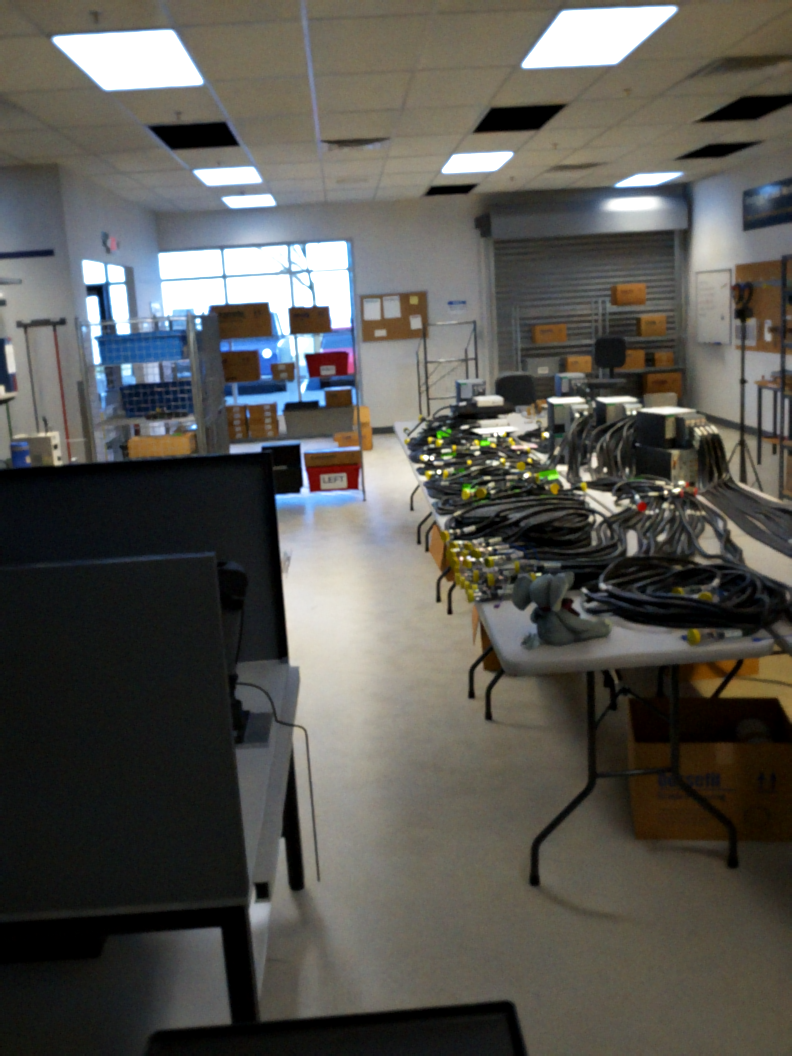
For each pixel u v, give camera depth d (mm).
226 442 8929
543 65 6154
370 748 4112
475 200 13662
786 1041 2368
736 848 3089
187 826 1773
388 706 4534
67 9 4510
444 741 4136
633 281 13943
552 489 4928
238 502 2935
